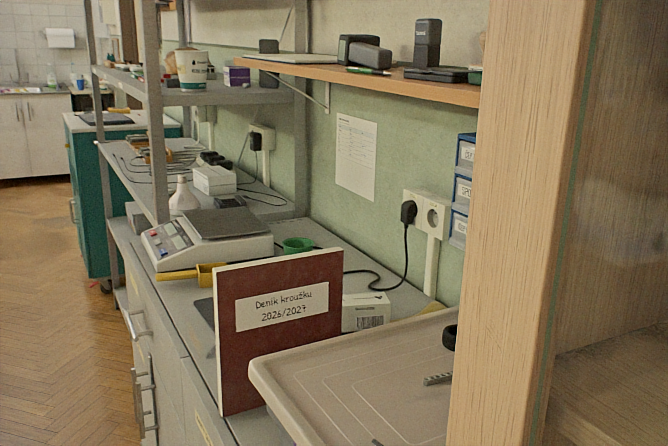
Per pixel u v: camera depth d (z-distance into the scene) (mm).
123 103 5041
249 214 1571
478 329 336
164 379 1213
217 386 940
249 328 841
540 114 276
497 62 296
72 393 2349
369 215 1510
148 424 1560
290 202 1892
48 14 5504
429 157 1251
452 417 370
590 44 255
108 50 5399
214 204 1839
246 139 2241
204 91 1656
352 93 1509
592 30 253
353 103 1511
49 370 2502
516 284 304
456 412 365
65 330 2834
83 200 3271
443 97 792
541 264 287
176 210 1719
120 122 3010
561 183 273
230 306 816
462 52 1116
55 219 4456
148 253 1448
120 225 2810
